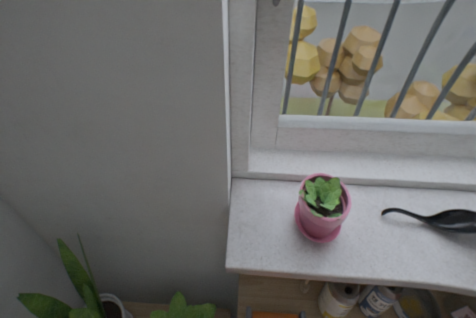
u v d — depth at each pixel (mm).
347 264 485
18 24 333
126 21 320
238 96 461
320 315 625
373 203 560
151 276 814
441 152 596
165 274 798
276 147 618
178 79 366
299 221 533
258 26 444
